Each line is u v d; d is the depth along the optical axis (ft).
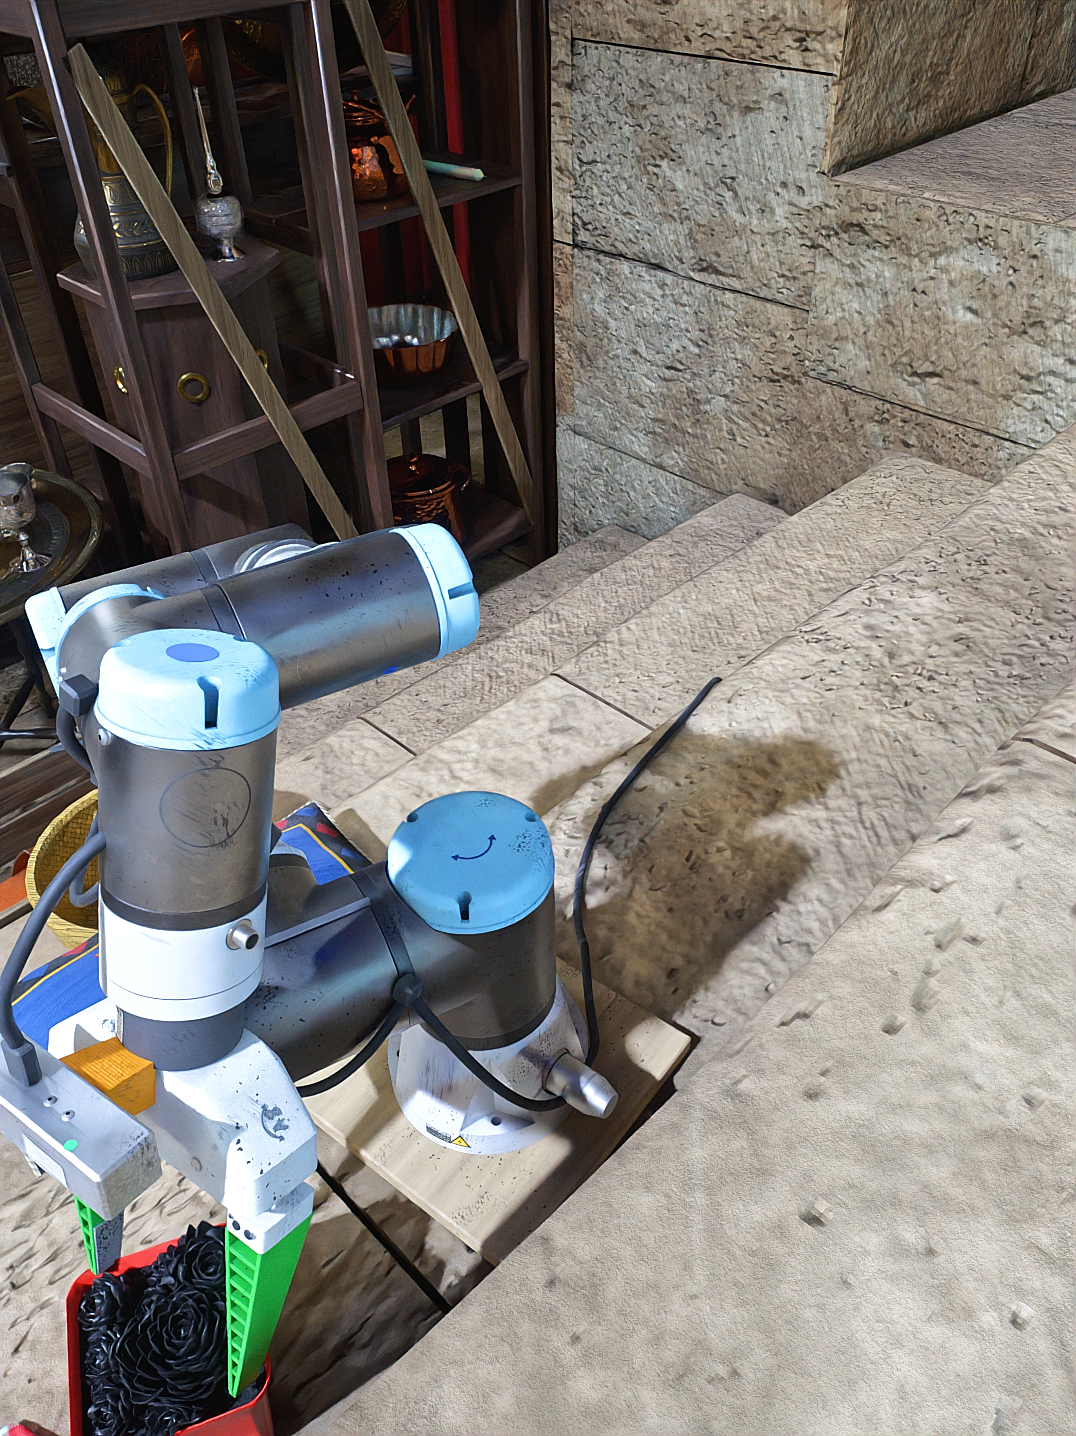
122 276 4.874
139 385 5.151
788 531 5.355
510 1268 1.519
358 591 1.610
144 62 6.288
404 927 1.888
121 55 6.175
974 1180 1.571
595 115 6.402
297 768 5.079
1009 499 4.289
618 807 3.054
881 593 3.819
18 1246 2.169
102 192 4.661
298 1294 2.081
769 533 5.358
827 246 5.698
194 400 5.787
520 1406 1.370
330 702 6.437
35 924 1.307
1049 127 6.192
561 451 7.973
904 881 2.017
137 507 7.217
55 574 5.636
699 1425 1.346
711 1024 2.509
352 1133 2.277
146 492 6.344
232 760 1.286
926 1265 1.484
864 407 5.981
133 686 1.235
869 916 1.962
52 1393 1.963
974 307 5.300
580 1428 1.349
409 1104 2.240
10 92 4.844
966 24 5.847
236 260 5.718
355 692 6.502
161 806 1.278
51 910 1.316
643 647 4.665
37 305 6.837
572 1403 1.370
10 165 5.803
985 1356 1.396
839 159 5.567
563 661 5.639
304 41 5.500
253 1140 1.440
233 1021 1.483
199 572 2.189
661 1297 1.464
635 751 3.241
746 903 2.777
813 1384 1.377
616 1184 1.594
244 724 1.281
